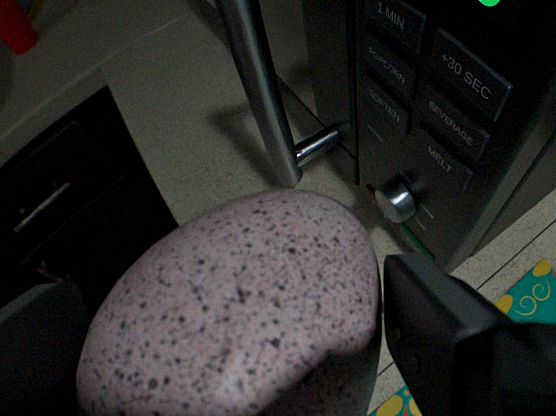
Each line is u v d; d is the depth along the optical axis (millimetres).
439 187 214
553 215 389
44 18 337
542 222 384
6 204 345
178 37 369
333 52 198
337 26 175
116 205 550
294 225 57
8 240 381
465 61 127
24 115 291
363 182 308
